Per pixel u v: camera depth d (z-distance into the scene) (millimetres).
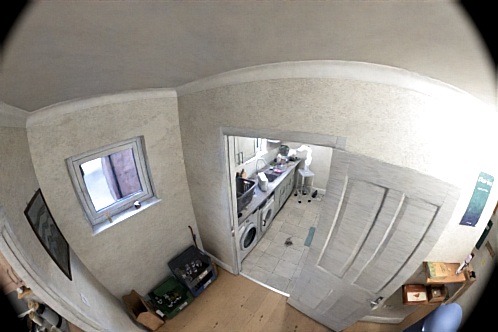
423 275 455
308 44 465
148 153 1332
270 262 2135
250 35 431
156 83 1000
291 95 857
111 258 1009
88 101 728
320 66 673
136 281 1235
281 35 419
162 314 1167
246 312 1369
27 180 278
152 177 1408
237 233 1726
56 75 223
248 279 1862
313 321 1119
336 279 883
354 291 752
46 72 158
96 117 835
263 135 1042
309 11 248
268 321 1229
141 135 1300
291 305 1403
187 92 1347
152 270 1445
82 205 860
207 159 1466
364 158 645
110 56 345
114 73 524
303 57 627
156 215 1490
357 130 697
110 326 397
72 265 504
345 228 800
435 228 323
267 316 1297
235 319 1275
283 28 366
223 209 1566
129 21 209
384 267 579
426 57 182
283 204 3658
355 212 736
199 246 2151
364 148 699
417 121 452
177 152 1627
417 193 428
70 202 699
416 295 390
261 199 2289
